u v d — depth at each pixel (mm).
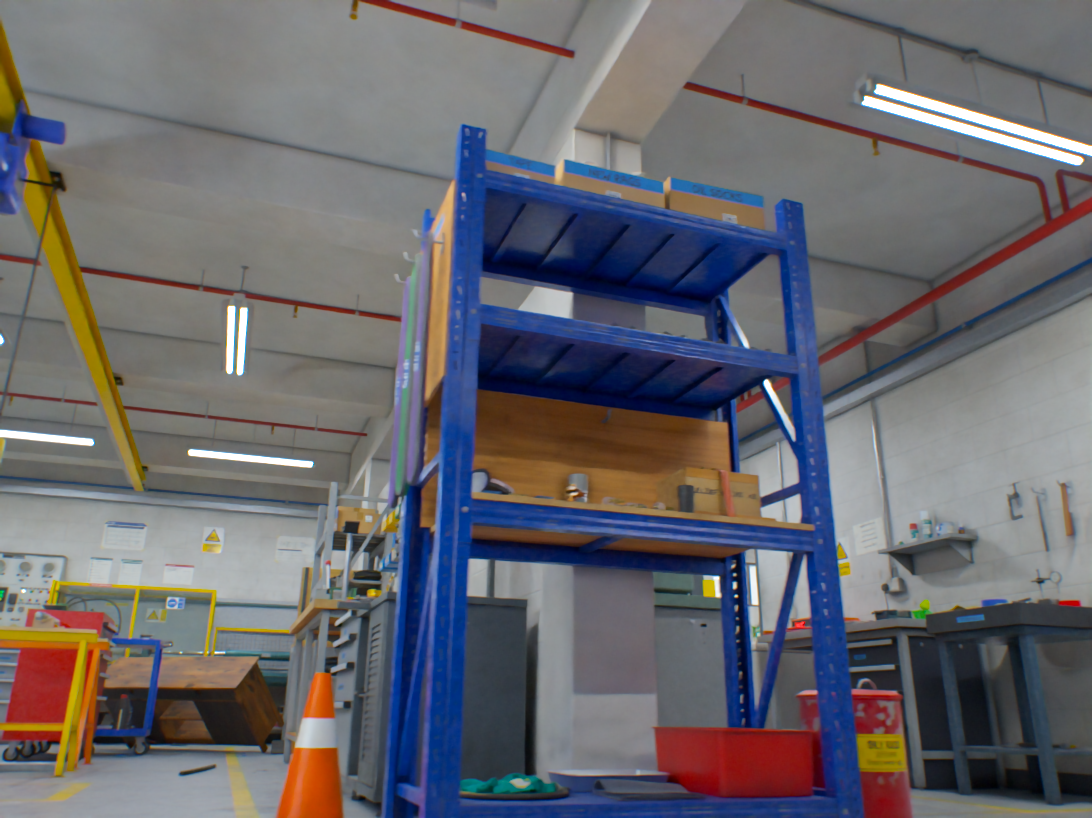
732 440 3183
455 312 2369
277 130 4272
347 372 7058
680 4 2836
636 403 3060
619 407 3032
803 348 2745
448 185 4634
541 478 2822
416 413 2336
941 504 5327
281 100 4061
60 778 4347
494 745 3130
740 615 2982
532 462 2829
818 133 4234
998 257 4501
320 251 5393
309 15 3561
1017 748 3984
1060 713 4401
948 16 3518
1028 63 3763
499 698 3188
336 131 4273
